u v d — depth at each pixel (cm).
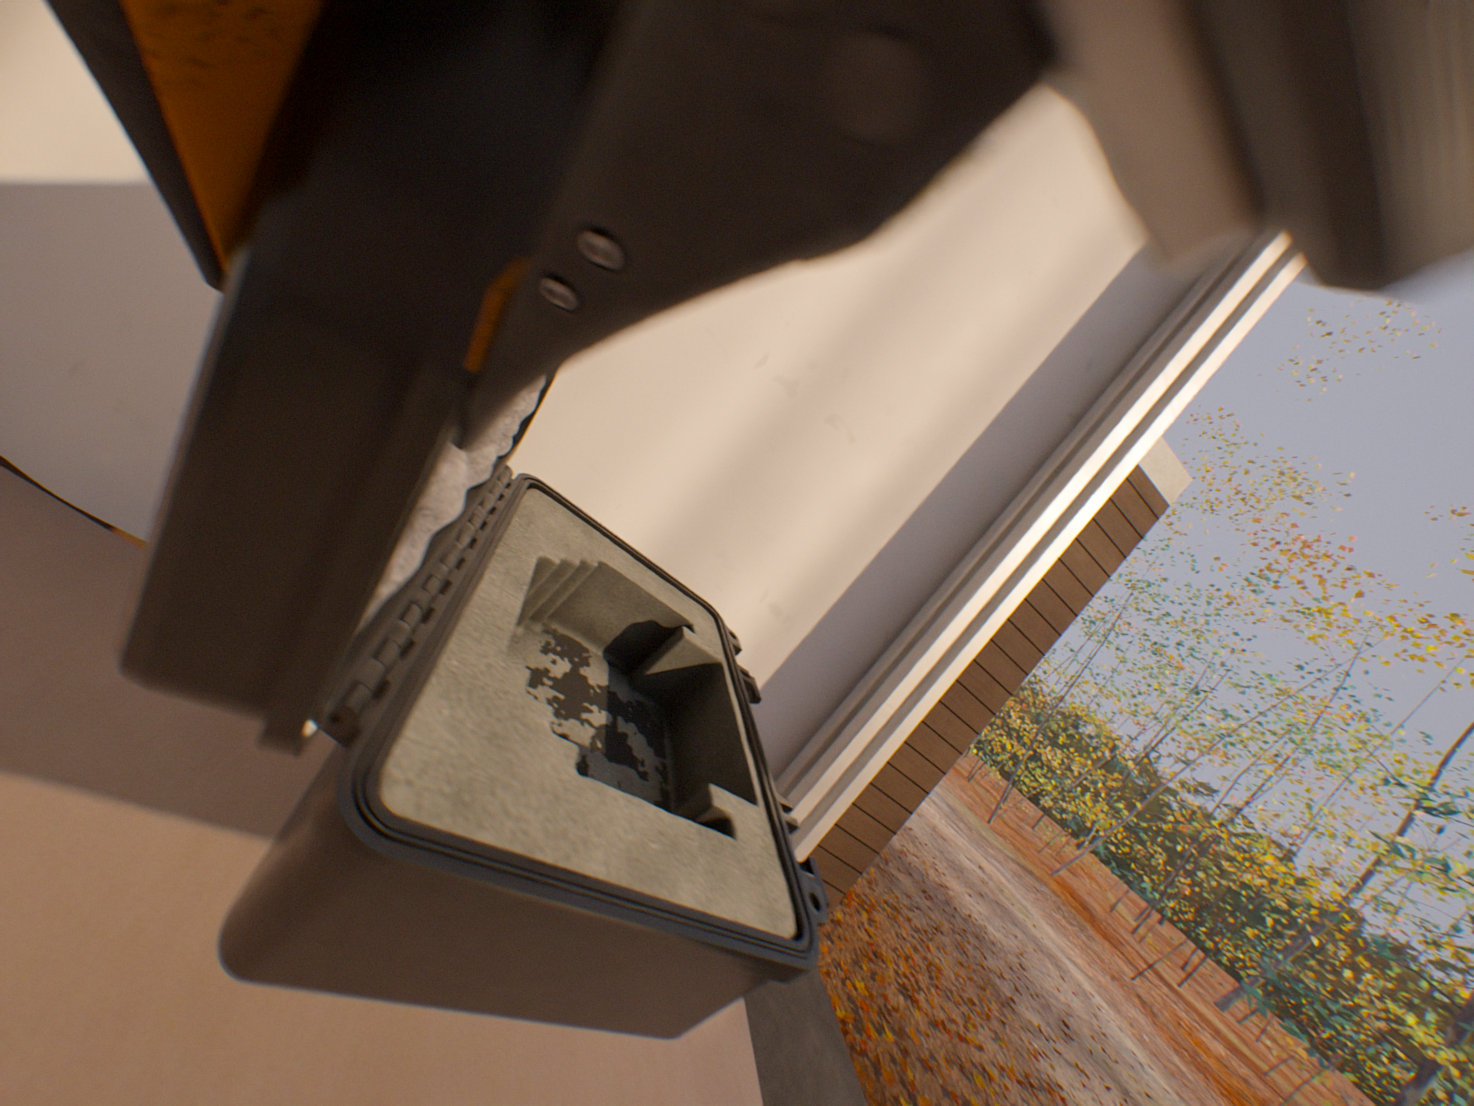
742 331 35.7
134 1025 15.5
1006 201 38.5
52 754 19.4
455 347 6.1
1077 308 41.2
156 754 21.9
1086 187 39.9
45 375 28.5
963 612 37.7
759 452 37.9
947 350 39.5
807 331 37.3
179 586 7.0
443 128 5.4
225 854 20.7
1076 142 38.9
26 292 27.9
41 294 28.0
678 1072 26.6
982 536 43.2
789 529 38.9
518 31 5.2
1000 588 39.2
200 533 6.8
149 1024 15.7
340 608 7.3
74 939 16.1
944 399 40.6
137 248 28.5
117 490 29.6
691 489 37.5
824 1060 150.3
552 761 14.7
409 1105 18.4
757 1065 131.9
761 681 40.6
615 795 15.6
